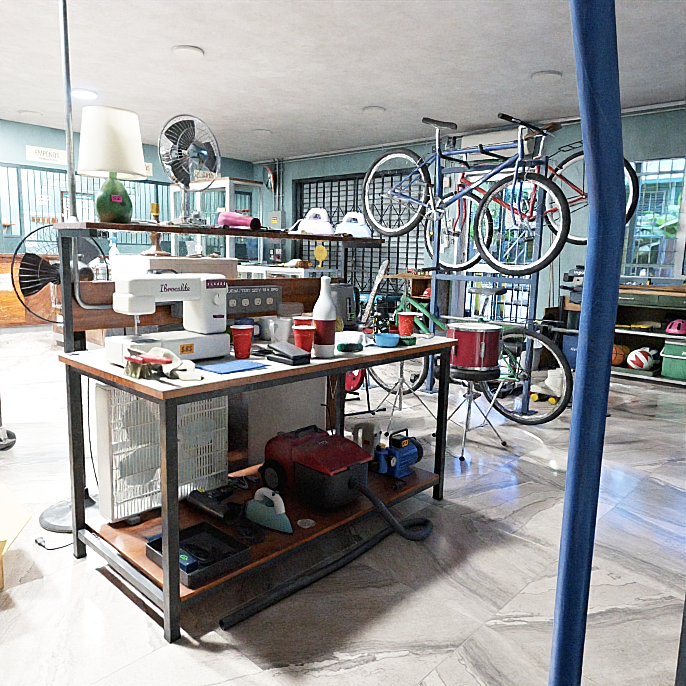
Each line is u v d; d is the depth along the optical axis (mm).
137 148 1854
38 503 2496
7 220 8723
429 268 4360
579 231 6080
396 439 2564
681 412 4287
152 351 1670
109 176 1879
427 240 4993
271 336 2188
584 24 335
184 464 2214
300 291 2718
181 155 1973
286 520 2024
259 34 3963
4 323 7081
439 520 2432
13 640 1633
